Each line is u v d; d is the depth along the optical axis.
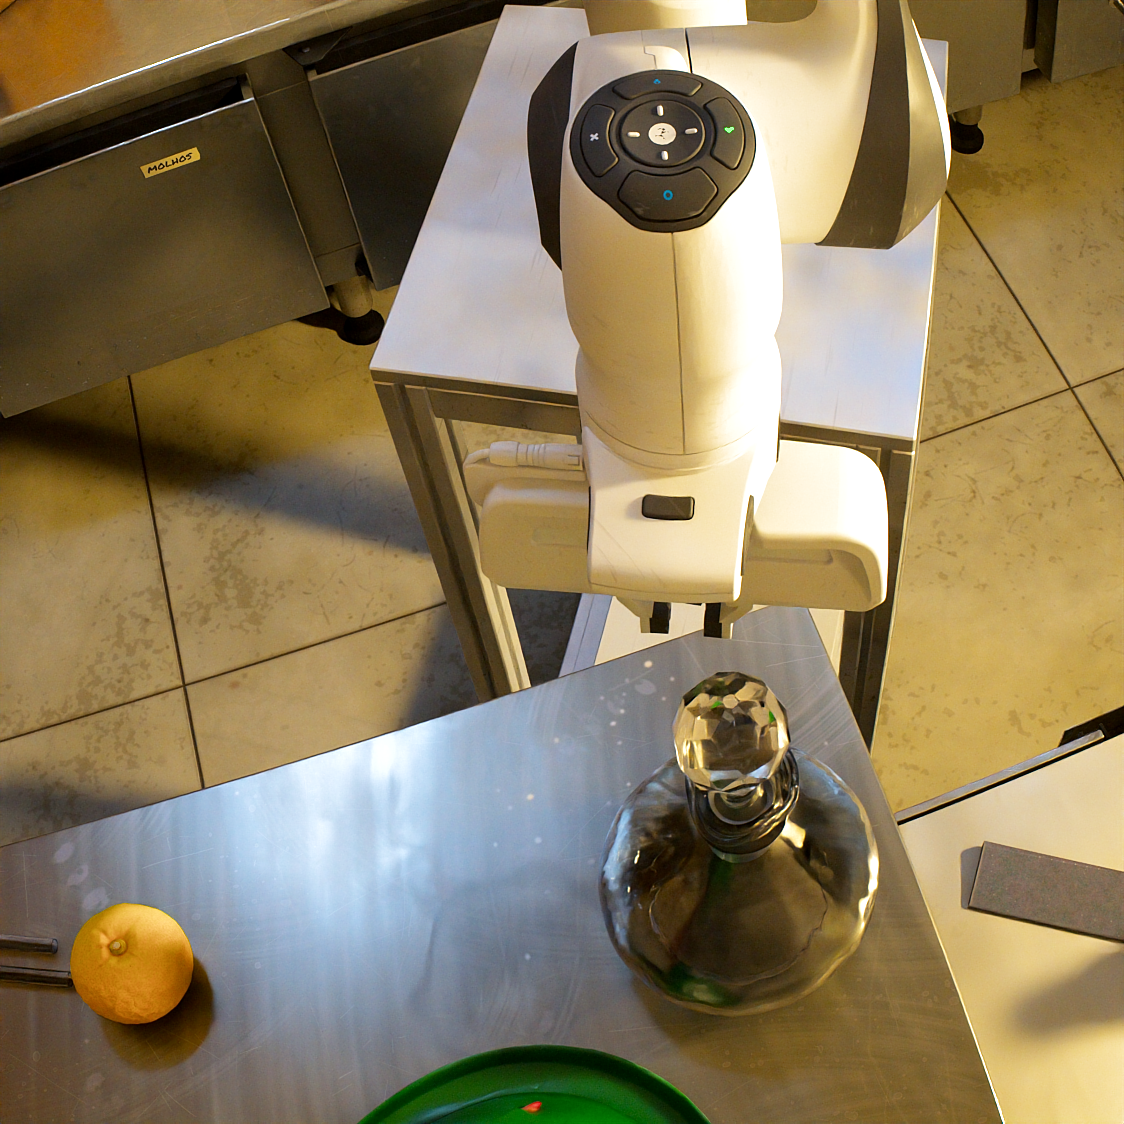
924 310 1.013
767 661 0.899
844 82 0.587
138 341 2.047
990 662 1.810
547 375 1.070
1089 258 2.098
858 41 0.585
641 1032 0.796
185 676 2.132
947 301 2.129
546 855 0.871
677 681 0.909
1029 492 1.922
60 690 2.173
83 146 1.831
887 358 1.000
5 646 2.242
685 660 0.915
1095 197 2.156
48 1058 0.879
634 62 0.600
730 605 0.748
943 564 1.905
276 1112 0.826
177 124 1.785
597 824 0.873
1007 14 1.840
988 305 2.105
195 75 1.790
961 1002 0.749
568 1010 0.815
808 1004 0.777
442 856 0.889
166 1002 0.845
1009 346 2.056
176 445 2.366
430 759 0.926
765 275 0.557
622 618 1.718
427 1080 0.804
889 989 0.767
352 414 2.308
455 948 0.854
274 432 2.329
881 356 1.002
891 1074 0.740
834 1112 0.738
